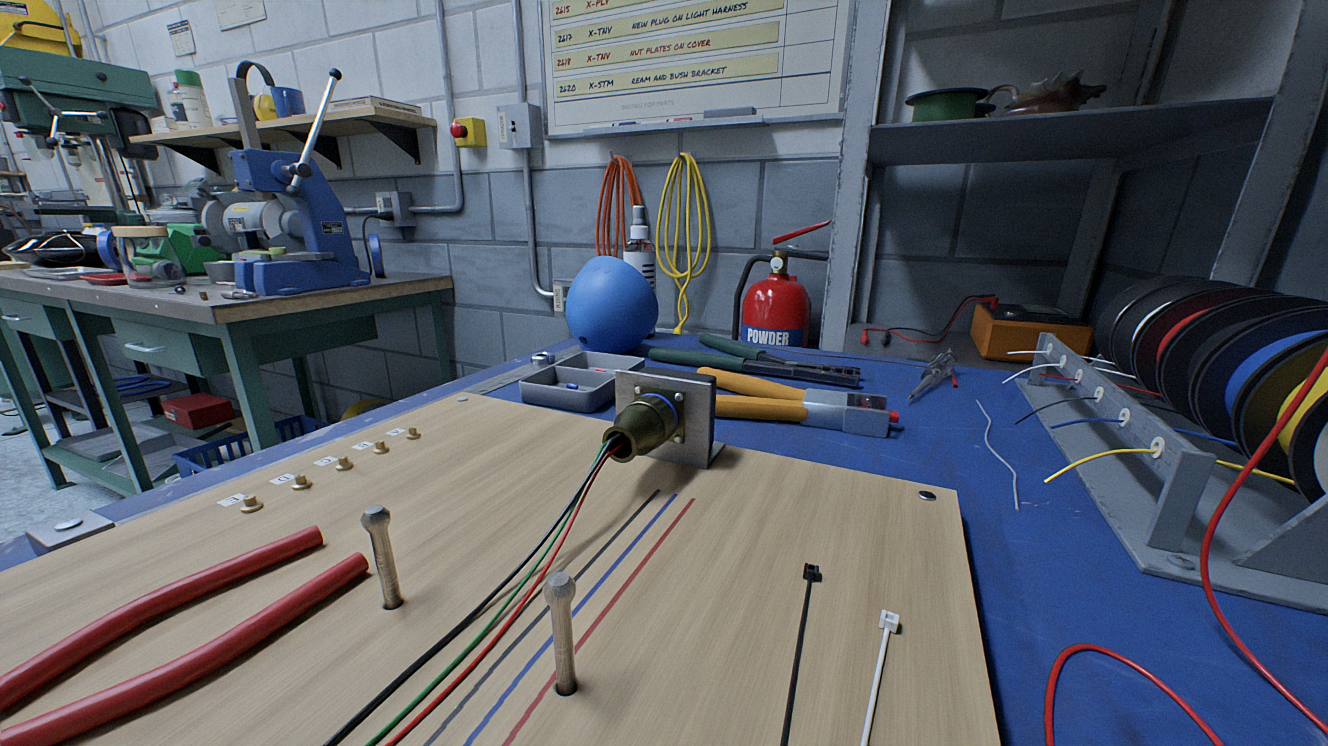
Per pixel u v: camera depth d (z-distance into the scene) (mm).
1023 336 765
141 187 2235
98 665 162
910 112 957
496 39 1294
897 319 1073
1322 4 406
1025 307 862
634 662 163
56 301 1477
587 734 140
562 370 481
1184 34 726
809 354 599
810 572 200
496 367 544
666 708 148
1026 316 794
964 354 839
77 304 1416
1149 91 807
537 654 166
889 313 1077
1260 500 287
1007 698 171
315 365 2099
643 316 573
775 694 152
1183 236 640
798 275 1137
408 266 1679
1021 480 314
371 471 285
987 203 945
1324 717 165
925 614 183
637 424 255
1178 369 324
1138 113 491
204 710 147
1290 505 282
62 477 2094
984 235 961
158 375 2817
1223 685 177
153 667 161
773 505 254
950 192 966
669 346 634
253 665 161
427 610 184
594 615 183
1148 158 719
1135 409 283
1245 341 274
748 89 1058
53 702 150
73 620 180
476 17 1302
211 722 144
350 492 263
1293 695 171
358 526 234
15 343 2516
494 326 1588
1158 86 779
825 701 150
